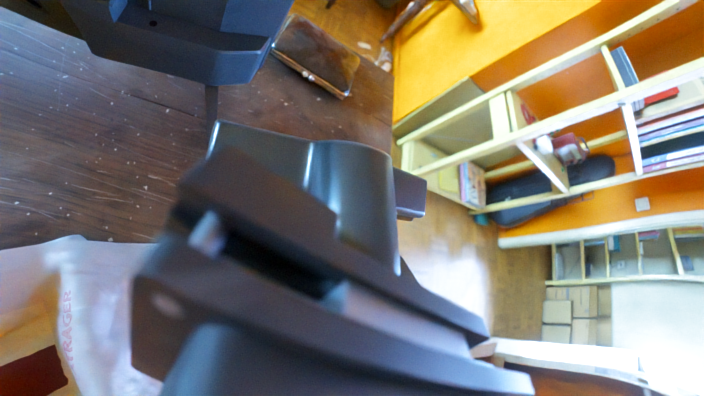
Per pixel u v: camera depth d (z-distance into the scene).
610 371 0.698
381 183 0.102
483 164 1.830
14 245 0.173
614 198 1.417
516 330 2.104
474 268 1.857
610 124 1.183
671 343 1.689
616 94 0.630
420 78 1.461
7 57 0.194
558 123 0.810
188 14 0.203
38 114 0.198
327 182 0.101
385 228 0.095
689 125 0.673
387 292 0.053
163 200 0.269
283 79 0.393
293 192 0.055
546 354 1.053
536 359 0.960
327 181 0.101
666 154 0.810
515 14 0.956
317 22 1.470
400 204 0.143
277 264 0.052
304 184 0.111
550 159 1.193
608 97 0.652
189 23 0.212
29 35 0.204
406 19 1.528
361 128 0.464
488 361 1.111
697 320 1.627
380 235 0.093
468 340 0.067
